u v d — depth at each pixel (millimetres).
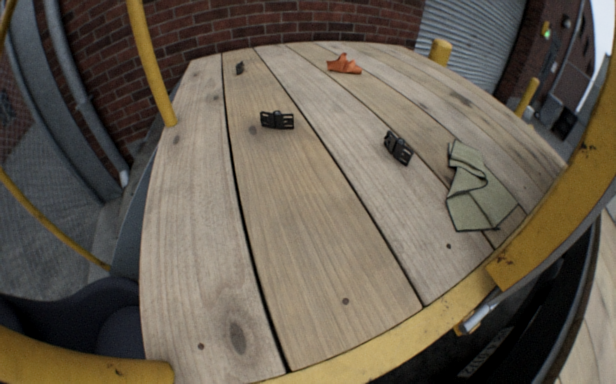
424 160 437
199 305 234
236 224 317
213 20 866
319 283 266
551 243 132
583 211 92
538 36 1519
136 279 984
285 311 241
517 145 547
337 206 346
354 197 359
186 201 340
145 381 118
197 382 169
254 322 229
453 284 262
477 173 398
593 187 78
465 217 338
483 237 312
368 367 197
